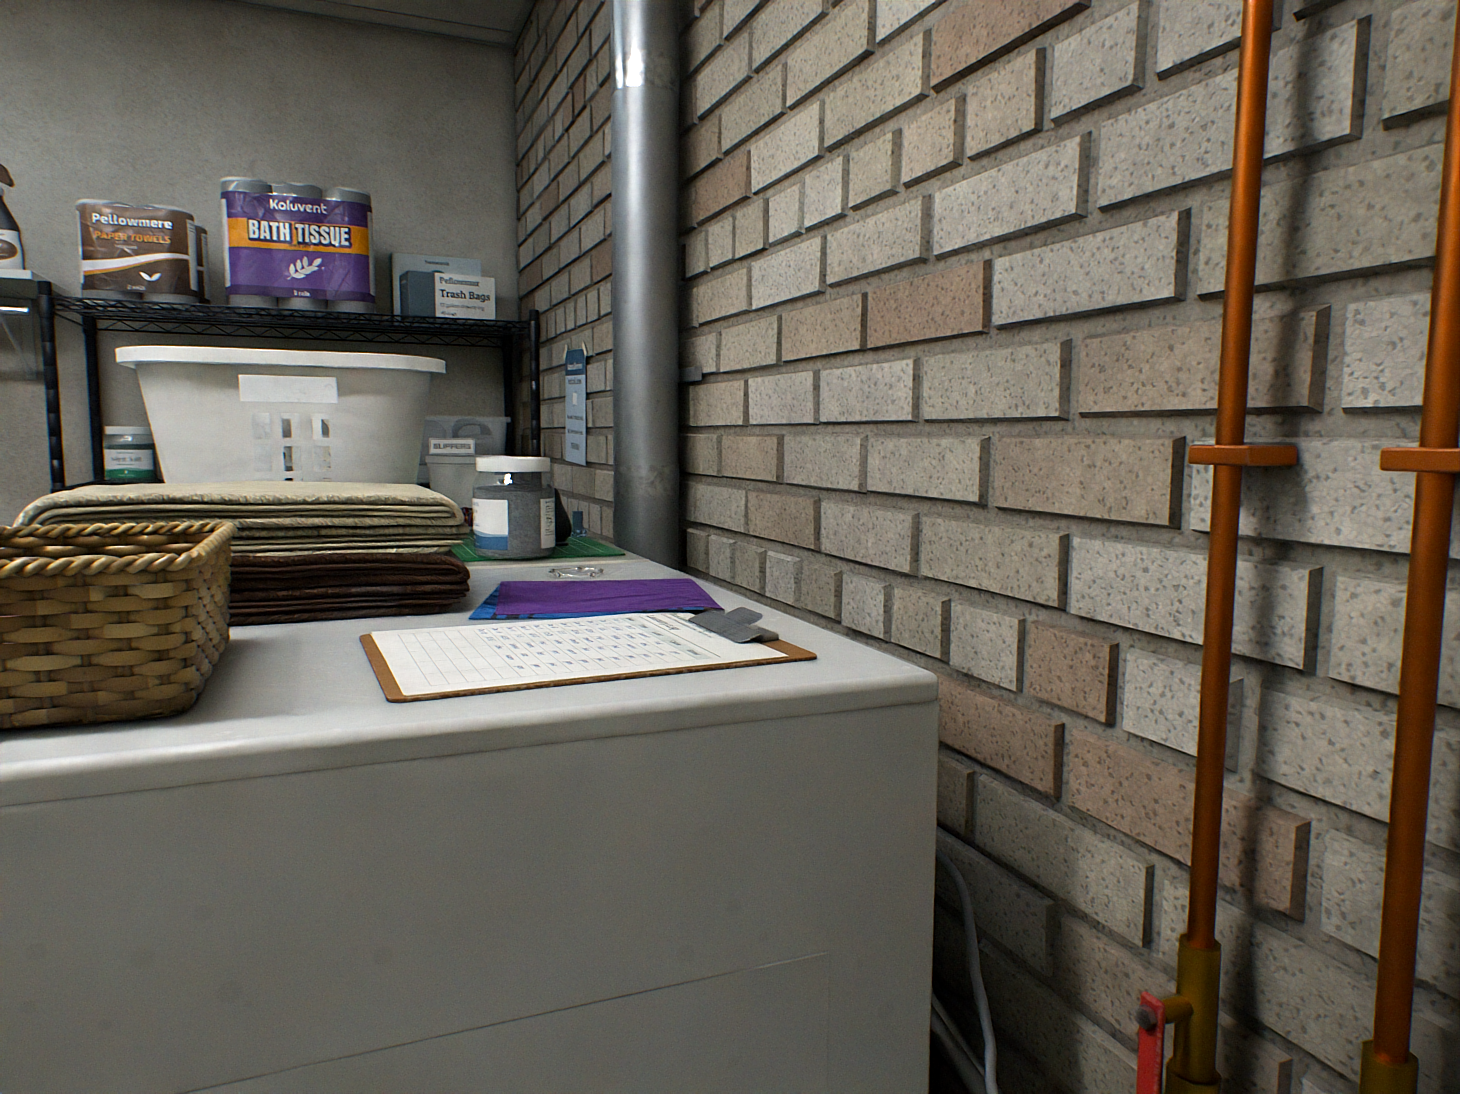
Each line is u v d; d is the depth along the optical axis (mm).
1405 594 530
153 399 1216
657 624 872
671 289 1519
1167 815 687
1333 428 572
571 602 988
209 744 545
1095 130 739
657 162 1482
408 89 2761
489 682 665
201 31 2562
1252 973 628
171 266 2264
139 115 2529
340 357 1233
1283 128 588
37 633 553
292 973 568
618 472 1547
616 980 646
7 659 554
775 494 1276
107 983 533
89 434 2557
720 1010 676
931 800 727
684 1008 665
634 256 1494
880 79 1003
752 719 665
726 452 1427
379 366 1252
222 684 671
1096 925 766
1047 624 803
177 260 2271
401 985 593
